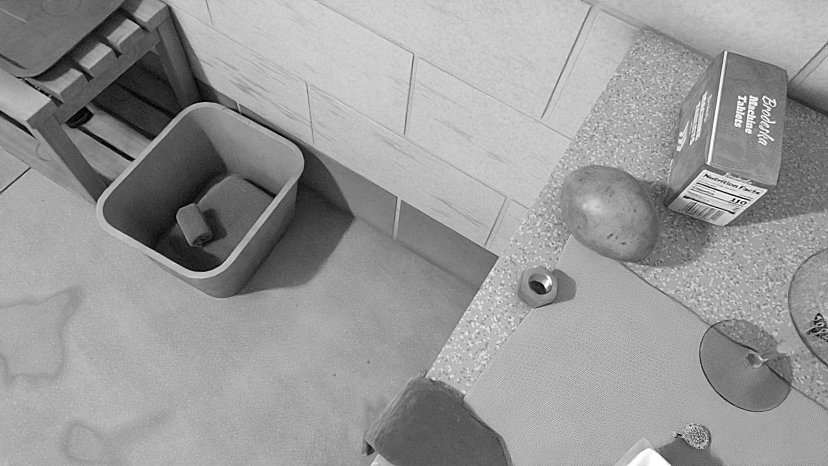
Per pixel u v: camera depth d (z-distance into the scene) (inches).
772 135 20.83
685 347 20.33
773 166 20.26
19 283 55.48
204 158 59.04
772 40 24.47
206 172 60.39
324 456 51.34
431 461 17.71
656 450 17.33
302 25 40.89
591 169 20.48
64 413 51.01
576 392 19.33
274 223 54.51
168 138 53.32
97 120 57.58
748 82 21.80
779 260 22.22
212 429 51.48
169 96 59.54
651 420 19.17
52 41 45.14
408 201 52.24
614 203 19.45
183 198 58.88
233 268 50.64
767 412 19.63
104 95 58.88
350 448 51.81
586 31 29.01
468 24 32.61
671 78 25.67
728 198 21.08
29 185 59.83
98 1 47.22
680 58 26.22
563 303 20.62
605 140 23.91
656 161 23.69
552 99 33.67
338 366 54.78
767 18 23.92
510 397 19.05
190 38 50.96
